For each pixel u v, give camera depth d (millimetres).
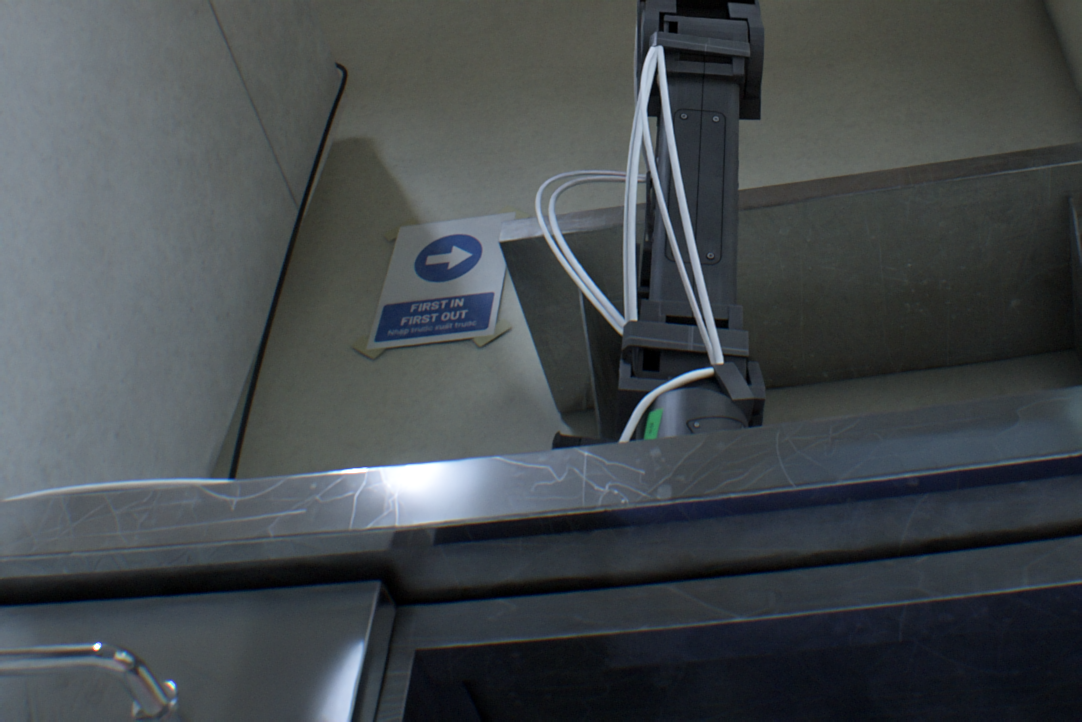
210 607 649
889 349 1374
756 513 631
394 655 641
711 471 631
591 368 1296
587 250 1309
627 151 1790
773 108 1811
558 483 641
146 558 651
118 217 1273
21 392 1080
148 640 638
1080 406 624
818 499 619
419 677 642
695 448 645
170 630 641
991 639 682
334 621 631
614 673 700
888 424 636
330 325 1607
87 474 1152
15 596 678
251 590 668
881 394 1375
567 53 2014
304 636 627
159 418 1286
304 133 1744
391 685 628
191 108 1452
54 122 1191
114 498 678
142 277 1299
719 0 1079
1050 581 614
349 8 2248
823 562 650
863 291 1333
